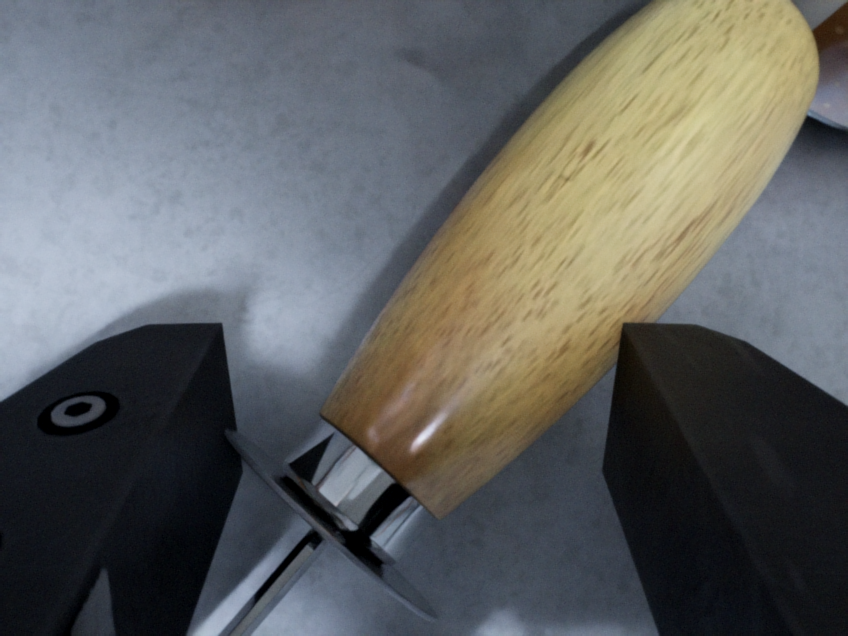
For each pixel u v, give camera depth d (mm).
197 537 84
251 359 125
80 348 123
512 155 102
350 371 96
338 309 127
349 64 135
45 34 132
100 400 77
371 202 131
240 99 132
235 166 130
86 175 128
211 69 133
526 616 121
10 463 68
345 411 92
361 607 119
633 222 93
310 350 126
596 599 122
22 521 61
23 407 77
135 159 129
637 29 107
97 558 58
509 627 120
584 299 92
